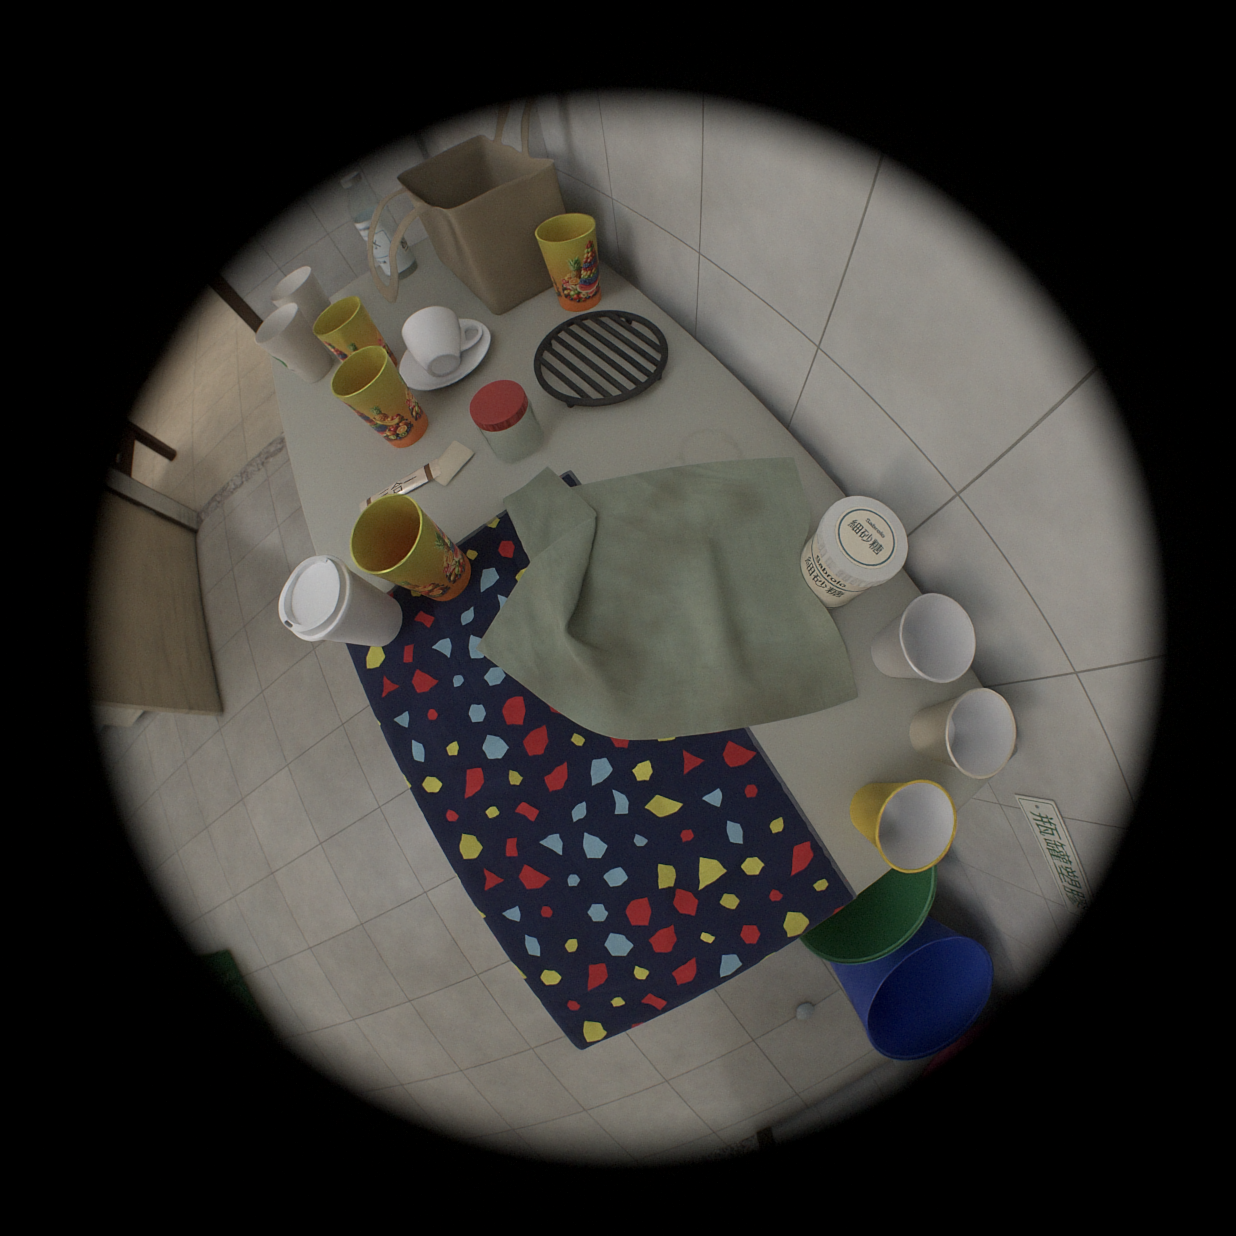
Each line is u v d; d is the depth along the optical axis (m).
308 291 0.521
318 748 1.268
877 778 0.401
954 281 0.210
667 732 0.430
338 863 1.181
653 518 0.480
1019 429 0.238
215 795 1.268
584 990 0.380
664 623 0.453
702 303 0.489
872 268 0.261
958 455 0.307
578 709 0.443
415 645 0.476
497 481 0.511
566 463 0.507
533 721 0.446
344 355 0.498
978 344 0.227
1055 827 0.380
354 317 0.456
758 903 0.386
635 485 0.491
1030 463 0.245
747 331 0.455
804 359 0.407
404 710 0.461
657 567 0.467
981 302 0.203
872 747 0.408
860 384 0.361
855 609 0.439
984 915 0.662
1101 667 0.257
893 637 0.367
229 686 1.354
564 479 0.501
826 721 0.419
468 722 0.452
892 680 0.420
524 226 0.466
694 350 0.529
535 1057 1.001
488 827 0.426
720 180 0.311
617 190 0.444
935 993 0.706
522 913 0.404
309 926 1.139
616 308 0.559
